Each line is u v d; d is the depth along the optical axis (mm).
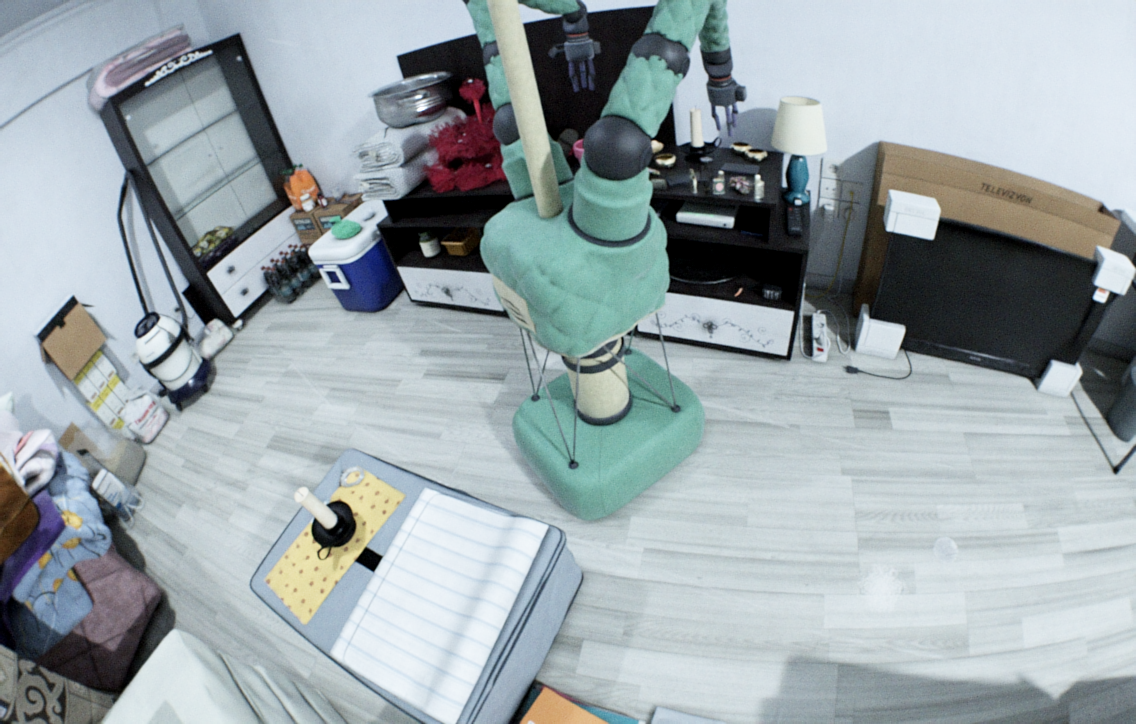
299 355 2265
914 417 1354
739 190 1285
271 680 855
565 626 1140
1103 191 901
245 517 1555
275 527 1504
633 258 895
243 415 2008
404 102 1577
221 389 2214
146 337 1867
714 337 1679
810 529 1191
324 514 1032
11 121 981
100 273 1854
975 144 1145
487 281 1972
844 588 1047
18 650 566
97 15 1224
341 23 1789
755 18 1237
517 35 686
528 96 768
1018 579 876
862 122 1329
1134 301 1025
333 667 1111
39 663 649
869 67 1176
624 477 1285
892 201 1164
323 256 2148
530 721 905
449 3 1580
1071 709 539
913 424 1337
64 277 1606
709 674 981
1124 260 794
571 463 1294
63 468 1129
